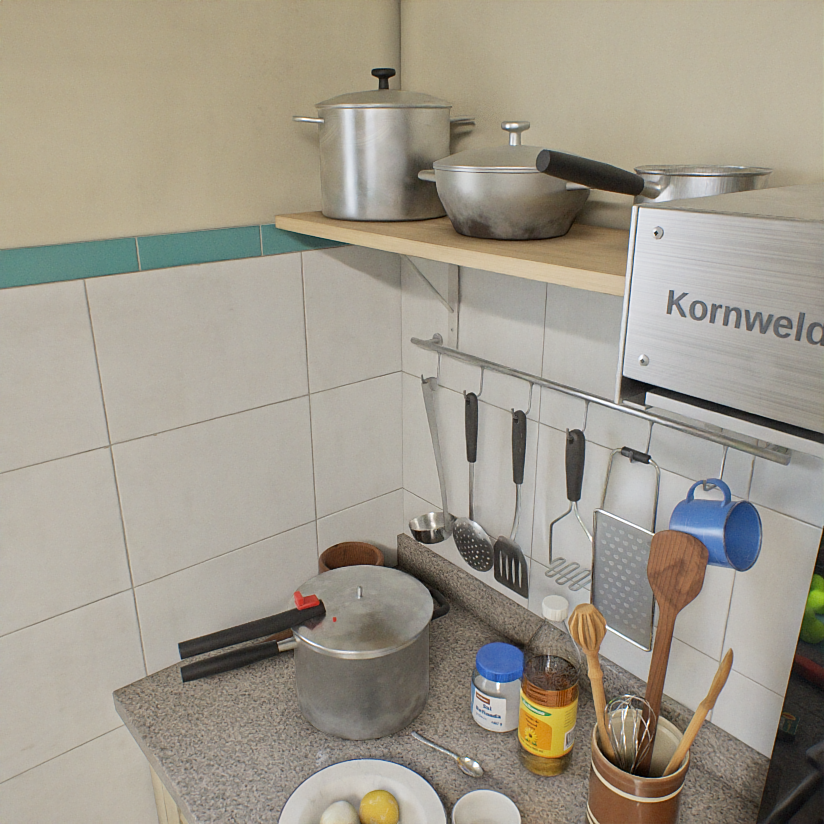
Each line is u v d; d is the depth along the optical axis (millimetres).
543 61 1073
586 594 1240
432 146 1094
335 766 1079
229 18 1103
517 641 1372
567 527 1238
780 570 966
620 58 981
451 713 1216
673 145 952
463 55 1185
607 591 1120
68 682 1221
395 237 975
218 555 1337
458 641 1383
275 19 1146
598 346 1105
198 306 1187
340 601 1182
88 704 1255
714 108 902
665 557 964
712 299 445
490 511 1378
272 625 1128
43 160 1001
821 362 405
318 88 1222
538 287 1168
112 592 1227
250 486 1340
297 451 1384
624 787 923
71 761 1264
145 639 1290
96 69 1012
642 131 980
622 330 498
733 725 1076
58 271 1044
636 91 974
